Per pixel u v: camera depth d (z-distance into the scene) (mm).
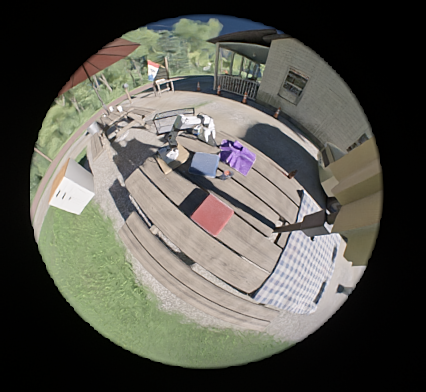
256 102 2875
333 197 979
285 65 908
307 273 301
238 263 379
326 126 1431
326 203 1227
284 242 406
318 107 1241
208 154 558
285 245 397
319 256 331
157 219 450
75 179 788
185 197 497
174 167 548
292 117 2317
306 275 296
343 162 98
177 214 464
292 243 397
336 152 918
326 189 1073
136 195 493
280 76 1360
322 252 338
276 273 339
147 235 681
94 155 1066
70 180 663
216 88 3295
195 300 486
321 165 1249
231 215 439
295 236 412
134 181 526
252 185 530
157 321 531
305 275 298
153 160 584
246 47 1081
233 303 469
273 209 486
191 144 636
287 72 1096
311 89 981
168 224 444
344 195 80
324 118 1317
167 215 460
